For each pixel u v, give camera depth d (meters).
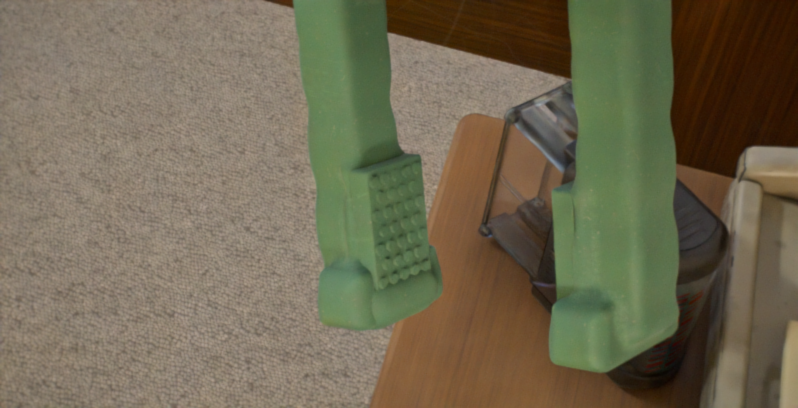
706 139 0.716
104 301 1.464
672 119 0.713
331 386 1.435
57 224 1.516
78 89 1.633
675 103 0.706
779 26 0.665
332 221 0.411
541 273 0.564
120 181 1.560
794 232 0.567
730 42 0.676
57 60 1.656
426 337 0.555
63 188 1.545
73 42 1.676
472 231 0.589
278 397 1.420
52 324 1.441
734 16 0.666
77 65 1.655
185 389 1.413
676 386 0.555
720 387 0.511
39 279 1.471
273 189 1.578
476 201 0.599
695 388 0.555
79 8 1.710
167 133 1.609
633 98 0.350
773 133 0.705
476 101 1.693
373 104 0.407
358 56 0.399
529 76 1.728
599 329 0.359
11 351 1.416
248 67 1.684
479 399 0.541
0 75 1.632
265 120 1.637
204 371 1.428
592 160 0.358
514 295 0.572
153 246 1.513
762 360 0.528
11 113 1.600
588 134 0.358
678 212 0.515
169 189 1.561
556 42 0.745
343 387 1.435
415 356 0.549
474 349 0.554
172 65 1.672
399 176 0.407
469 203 0.598
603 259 0.363
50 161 1.566
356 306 0.402
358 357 1.459
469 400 0.540
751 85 0.689
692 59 0.687
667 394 0.552
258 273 1.508
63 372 1.409
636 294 0.361
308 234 1.546
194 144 1.604
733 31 0.672
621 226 0.359
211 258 1.512
